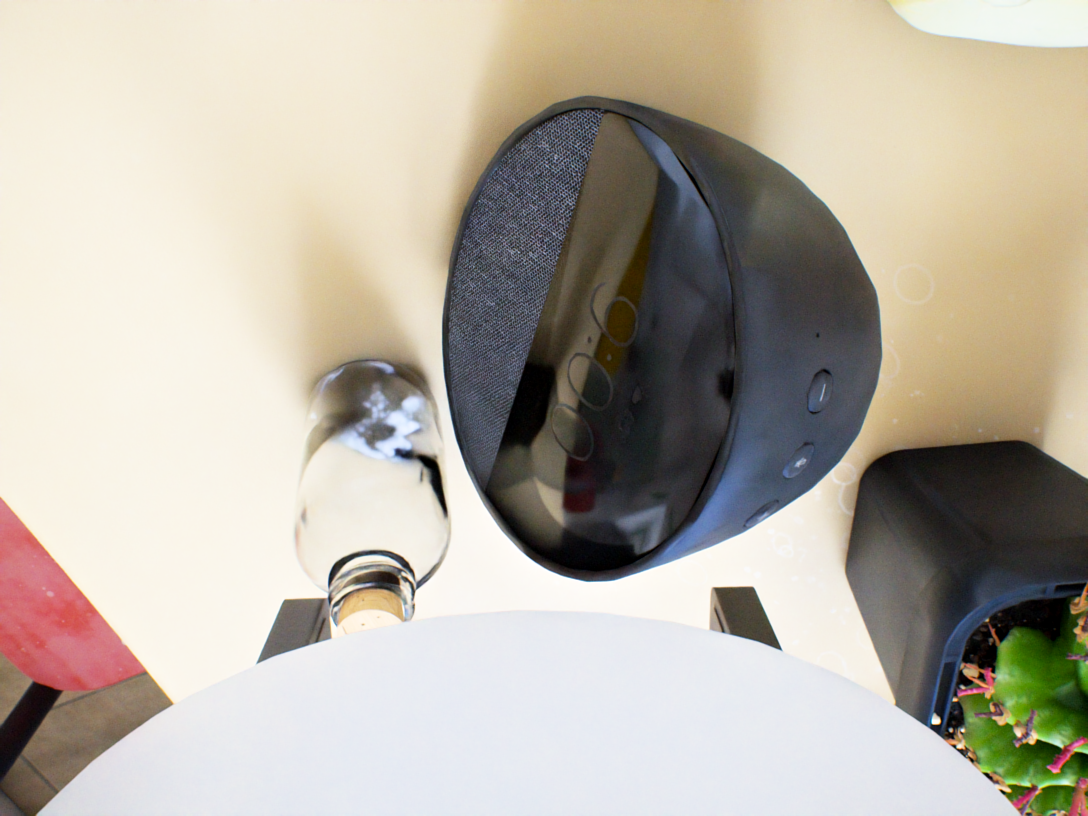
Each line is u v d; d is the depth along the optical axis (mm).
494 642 67
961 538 299
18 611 694
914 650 295
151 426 308
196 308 291
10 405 299
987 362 337
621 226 226
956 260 316
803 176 296
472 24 263
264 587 344
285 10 256
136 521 324
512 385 264
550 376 250
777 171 231
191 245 282
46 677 725
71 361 295
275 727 61
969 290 322
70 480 314
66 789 69
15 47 254
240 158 272
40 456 309
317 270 290
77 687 733
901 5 250
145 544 329
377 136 274
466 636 68
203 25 256
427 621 72
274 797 55
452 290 285
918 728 71
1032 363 339
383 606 228
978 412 347
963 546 296
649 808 52
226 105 265
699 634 71
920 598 289
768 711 62
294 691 65
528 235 255
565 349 245
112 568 332
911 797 59
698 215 208
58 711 1329
